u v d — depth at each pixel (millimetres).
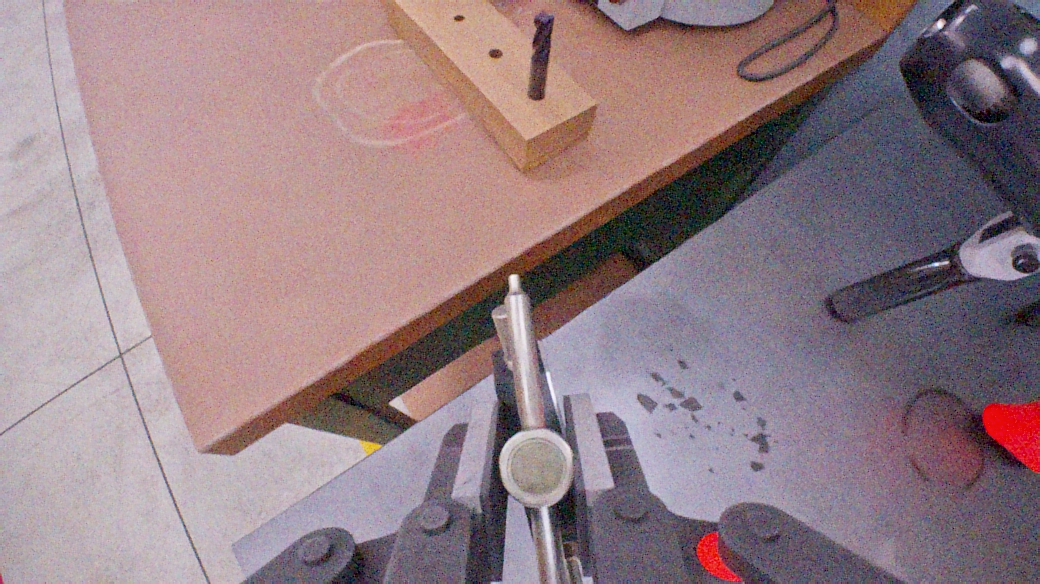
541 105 289
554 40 364
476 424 99
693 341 309
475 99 308
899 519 265
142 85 342
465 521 70
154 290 273
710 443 283
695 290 324
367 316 269
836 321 317
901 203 360
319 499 266
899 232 348
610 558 59
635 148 322
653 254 1033
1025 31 137
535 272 386
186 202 298
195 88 340
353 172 309
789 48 371
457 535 67
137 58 355
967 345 312
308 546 65
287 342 262
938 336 314
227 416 245
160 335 262
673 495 271
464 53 307
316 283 277
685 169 353
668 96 343
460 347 436
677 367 302
